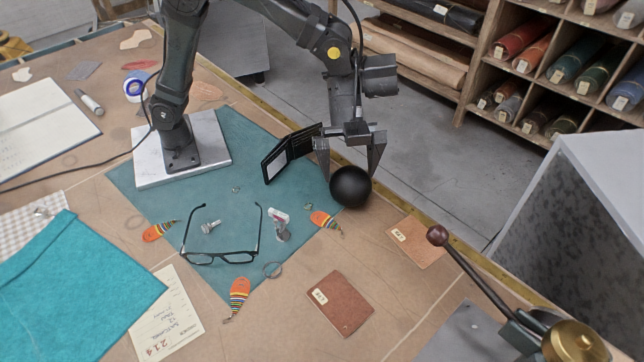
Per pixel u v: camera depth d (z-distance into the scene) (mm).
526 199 1056
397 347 582
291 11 592
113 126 951
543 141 1899
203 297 643
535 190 1011
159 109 758
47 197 796
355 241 711
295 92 2489
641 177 808
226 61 2310
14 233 737
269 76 2621
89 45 1228
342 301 631
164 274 672
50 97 1015
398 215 750
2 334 605
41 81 1068
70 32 3110
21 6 2865
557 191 924
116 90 1056
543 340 373
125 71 1120
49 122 954
